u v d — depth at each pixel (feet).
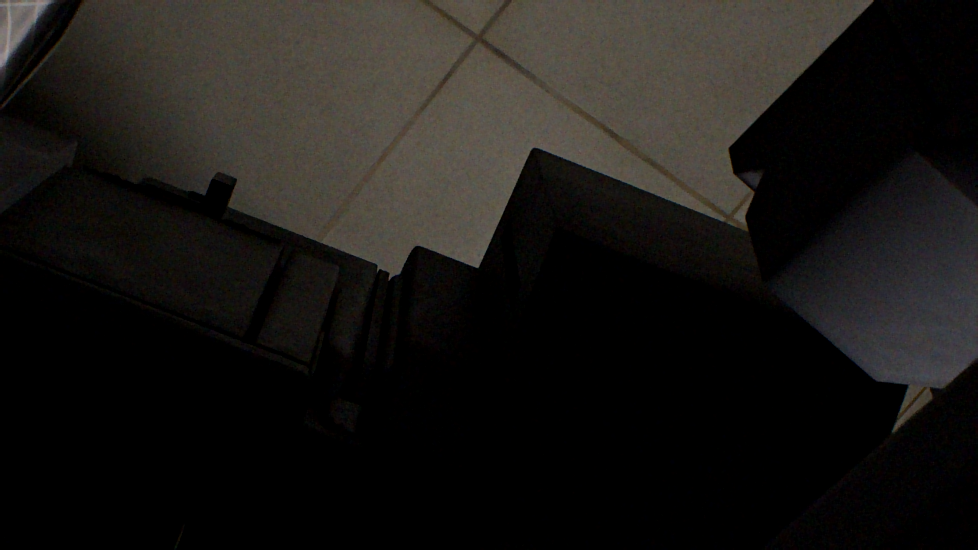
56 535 0.281
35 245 0.276
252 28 3.825
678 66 4.082
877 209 0.269
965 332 0.277
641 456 0.298
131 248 0.295
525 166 0.385
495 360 0.310
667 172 4.198
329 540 0.273
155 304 0.271
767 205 0.289
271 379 0.267
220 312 0.280
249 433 0.268
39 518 0.284
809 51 4.137
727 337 0.300
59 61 3.762
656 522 0.298
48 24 0.812
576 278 0.298
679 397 0.299
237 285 0.299
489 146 4.067
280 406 0.267
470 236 4.156
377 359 0.325
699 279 0.304
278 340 0.277
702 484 0.299
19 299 0.264
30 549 0.274
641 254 0.305
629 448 0.298
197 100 3.868
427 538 0.296
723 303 0.300
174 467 0.270
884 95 0.280
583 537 0.297
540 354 0.297
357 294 0.353
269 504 0.272
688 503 0.299
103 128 3.849
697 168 4.208
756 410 0.300
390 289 0.375
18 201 0.298
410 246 4.134
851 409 0.302
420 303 0.336
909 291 0.275
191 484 0.270
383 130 3.994
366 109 3.963
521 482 0.296
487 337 0.331
